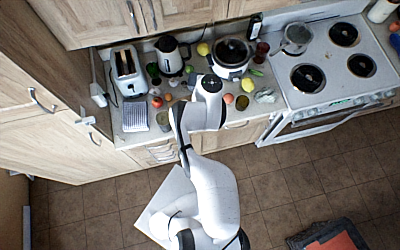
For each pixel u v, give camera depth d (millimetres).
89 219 2086
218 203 584
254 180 2195
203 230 631
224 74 1433
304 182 2187
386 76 1515
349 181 2189
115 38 1001
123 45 1373
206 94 726
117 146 1364
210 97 726
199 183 633
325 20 1669
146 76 1520
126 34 996
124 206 2122
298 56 1567
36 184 2189
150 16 941
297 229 2053
